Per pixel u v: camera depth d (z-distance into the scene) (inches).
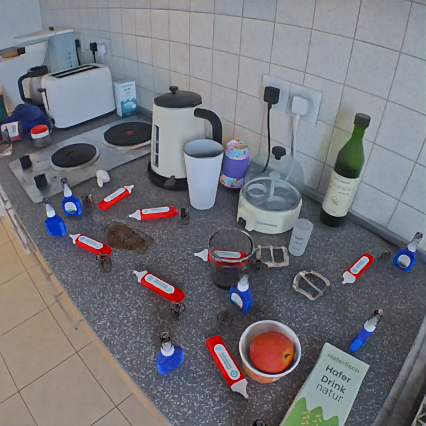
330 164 28.58
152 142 30.40
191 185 27.53
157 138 29.21
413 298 21.60
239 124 34.70
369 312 20.74
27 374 46.80
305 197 31.37
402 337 19.00
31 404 42.72
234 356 18.22
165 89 41.30
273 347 15.83
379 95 22.26
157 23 36.34
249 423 15.00
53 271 22.58
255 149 34.69
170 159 29.74
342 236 27.00
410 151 22.37
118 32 43.08
